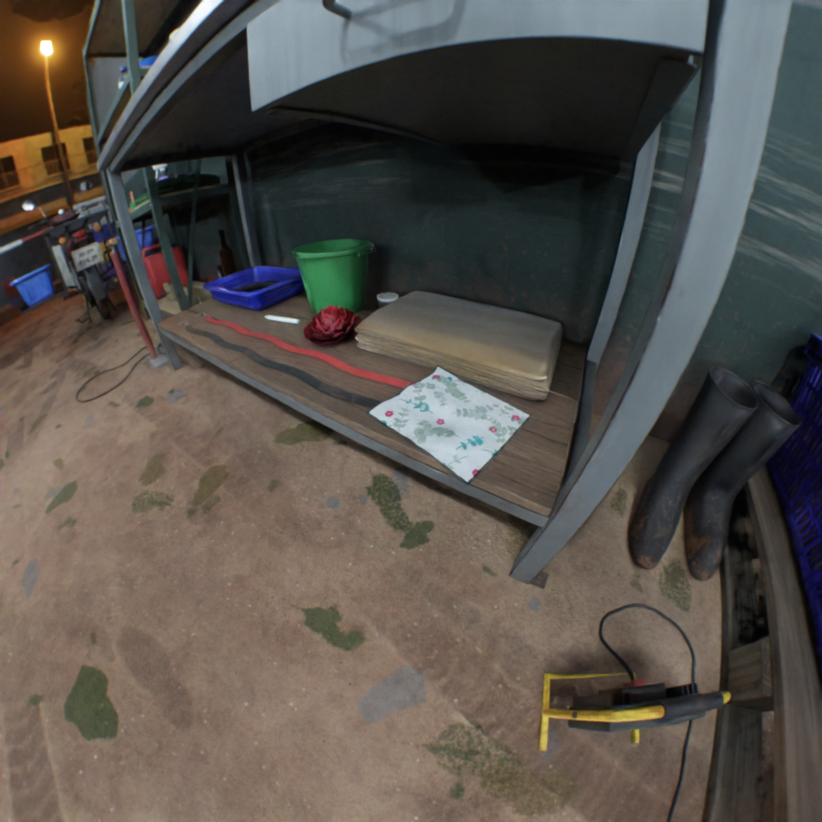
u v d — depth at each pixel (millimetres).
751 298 412
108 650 303
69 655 266
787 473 364
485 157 597
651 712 146
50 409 853
